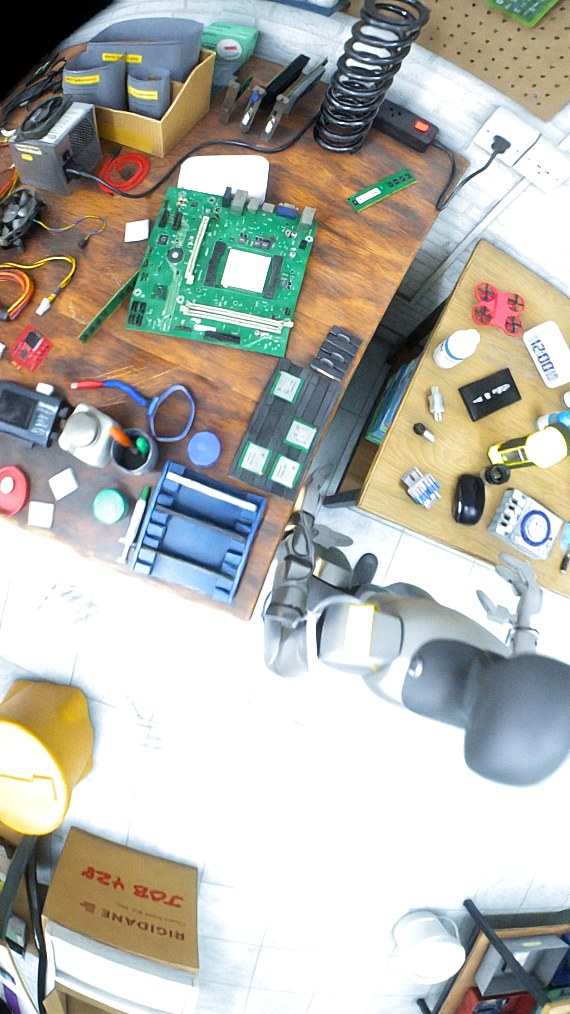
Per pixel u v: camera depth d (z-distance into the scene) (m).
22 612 1.134
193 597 0.612
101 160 0.462
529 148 0.675
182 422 0.590
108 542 0.553
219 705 1.456
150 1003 0.835
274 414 0.646
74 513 0.527
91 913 0.888
